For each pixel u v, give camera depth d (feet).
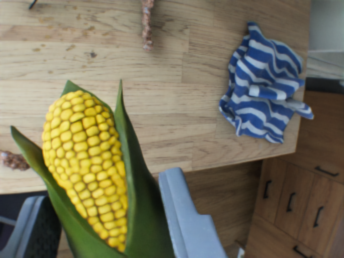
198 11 0.998
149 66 0.950
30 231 0.267
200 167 1.185
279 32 1.263
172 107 1.039
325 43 1.461
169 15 0.941
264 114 1.228
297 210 4.291
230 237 6.112
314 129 3.961
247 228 6.389
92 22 0.809
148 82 0.963
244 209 6.103
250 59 1.106
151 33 0.875
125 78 0.915
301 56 1.402
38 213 0.300
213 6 1.027
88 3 0.786
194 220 0.256
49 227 0.319
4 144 0.749
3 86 0.712
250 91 1.136
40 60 0.754
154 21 0.917
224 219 5.805
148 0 0.777
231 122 1.165
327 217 3.689
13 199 2.688
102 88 0.881
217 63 1.102
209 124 1.154
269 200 4.967
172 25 0.957
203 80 1.085
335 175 3.478
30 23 0.710
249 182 5.938
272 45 1.163
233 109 1.164
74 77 0.823
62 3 0.744
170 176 0.330
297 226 4.271
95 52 0.839
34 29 0.721
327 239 3.652
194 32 1.011
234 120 1.107
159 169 1.074
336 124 3.565
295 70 1.334
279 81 1.207
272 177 4.896
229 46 1.115
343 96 3.424
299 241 4.220
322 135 3.816
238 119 1.120
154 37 0.933
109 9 0.826
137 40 0.903
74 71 0.819
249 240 5.520
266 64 1.152
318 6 1.467
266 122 1.317
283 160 4.642
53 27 0.750
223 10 1.057
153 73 0.965
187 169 1.149
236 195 5.807
